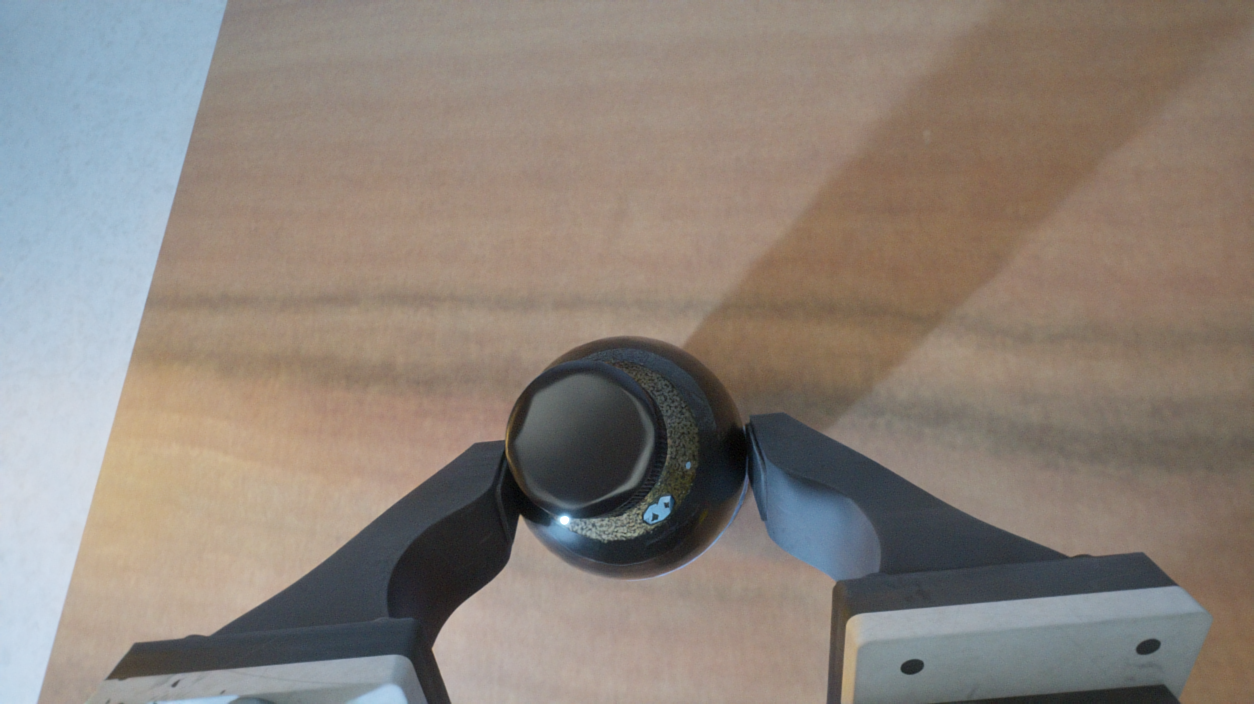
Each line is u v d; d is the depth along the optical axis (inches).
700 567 9.34
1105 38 9.94
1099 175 9.48
